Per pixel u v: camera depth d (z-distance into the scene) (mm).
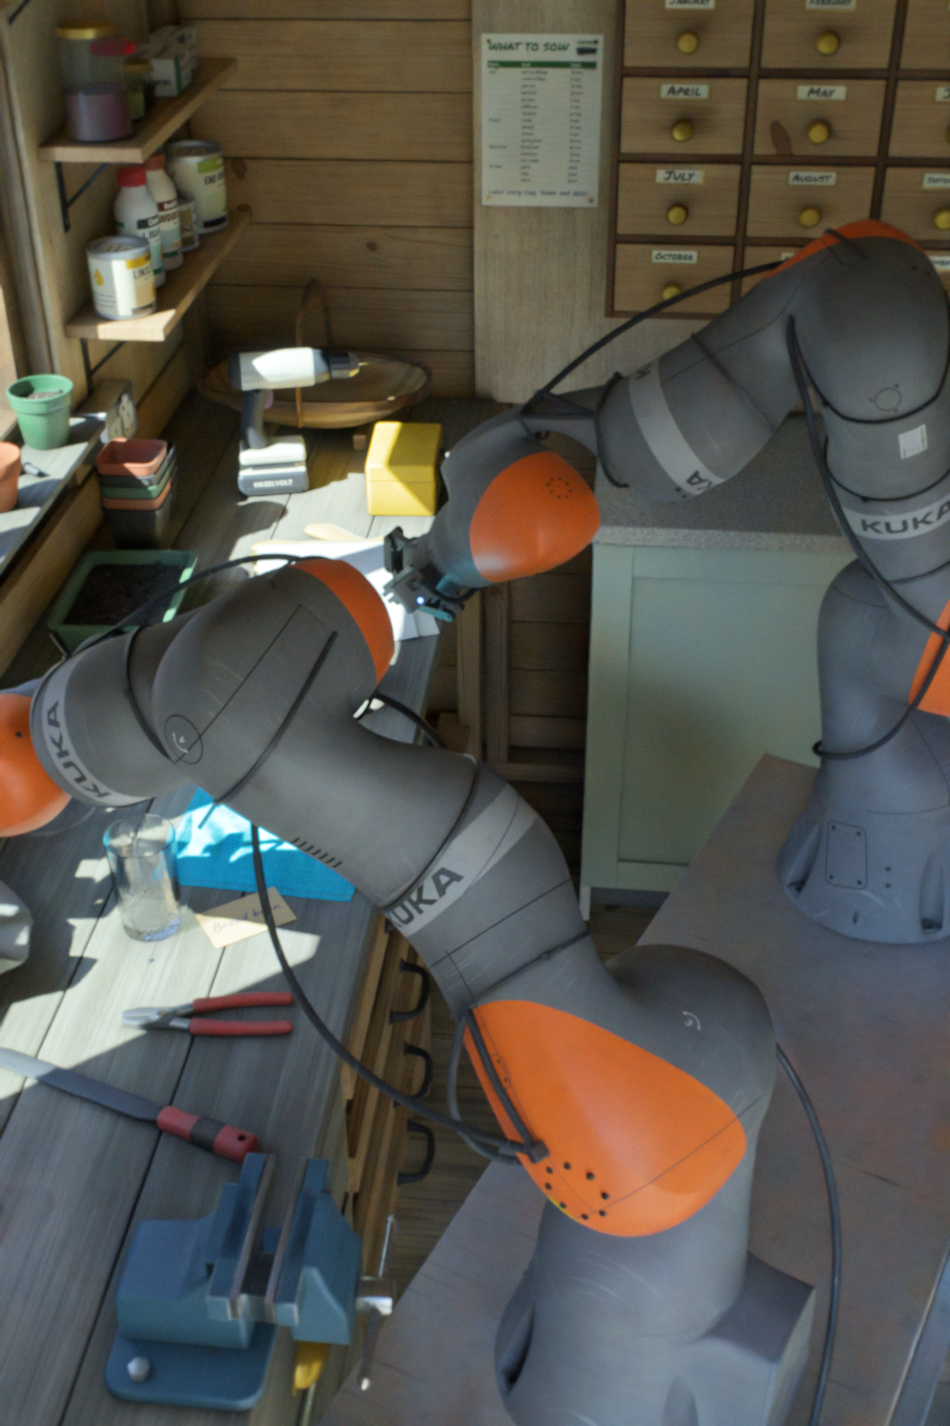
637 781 2905
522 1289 1384
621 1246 1261
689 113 2444
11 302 2306
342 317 3040
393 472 2554
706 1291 1259
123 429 2543
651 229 2546
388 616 1242
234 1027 1621
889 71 2383
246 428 2618
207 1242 1268
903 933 1855
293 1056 1604
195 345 3030
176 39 2583
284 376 2566
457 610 1847
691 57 2400
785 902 1928
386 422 2913
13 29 2149
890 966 1832
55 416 2289
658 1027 1140
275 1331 1329
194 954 1732
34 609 2316
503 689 3372
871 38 2357
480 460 1615
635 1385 1283
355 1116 1955
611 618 2718
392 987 2144
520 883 1155
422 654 2241
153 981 1698
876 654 1717
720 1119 1134
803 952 1854
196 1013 1650
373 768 1144
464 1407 1382
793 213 2507
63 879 1841
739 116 2438
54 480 2235
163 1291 1290
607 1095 1111
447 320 3019
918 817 1805
